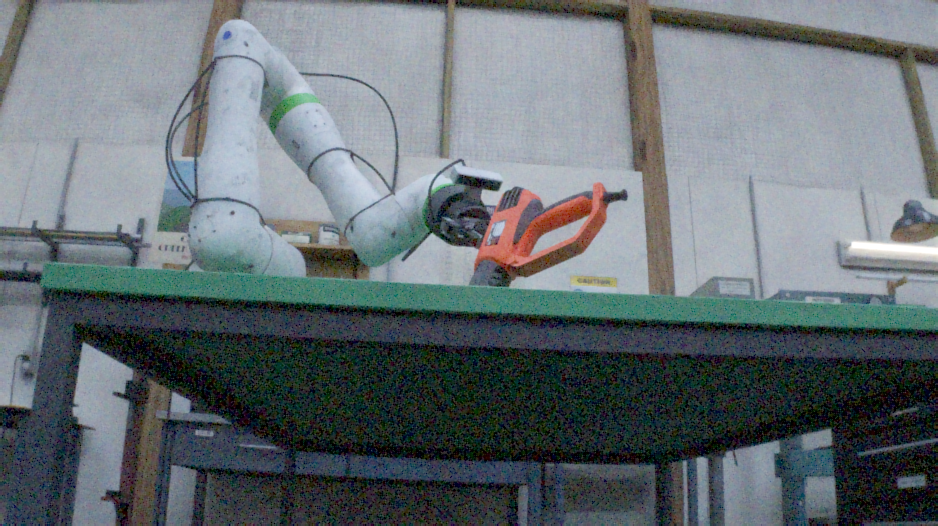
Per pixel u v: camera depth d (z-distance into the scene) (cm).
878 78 447.7
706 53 441.1
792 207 396.7
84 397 339.0
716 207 393.3
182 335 75.5
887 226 397.6
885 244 389.8
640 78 417.0
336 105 412.3
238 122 131.5
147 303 74.1
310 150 145.4
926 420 146.2
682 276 378.9
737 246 386.6
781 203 397.0
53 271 73.5
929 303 383.7
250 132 133.0
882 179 422.1
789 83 439.8
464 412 148.2
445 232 119.6
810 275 384.1
